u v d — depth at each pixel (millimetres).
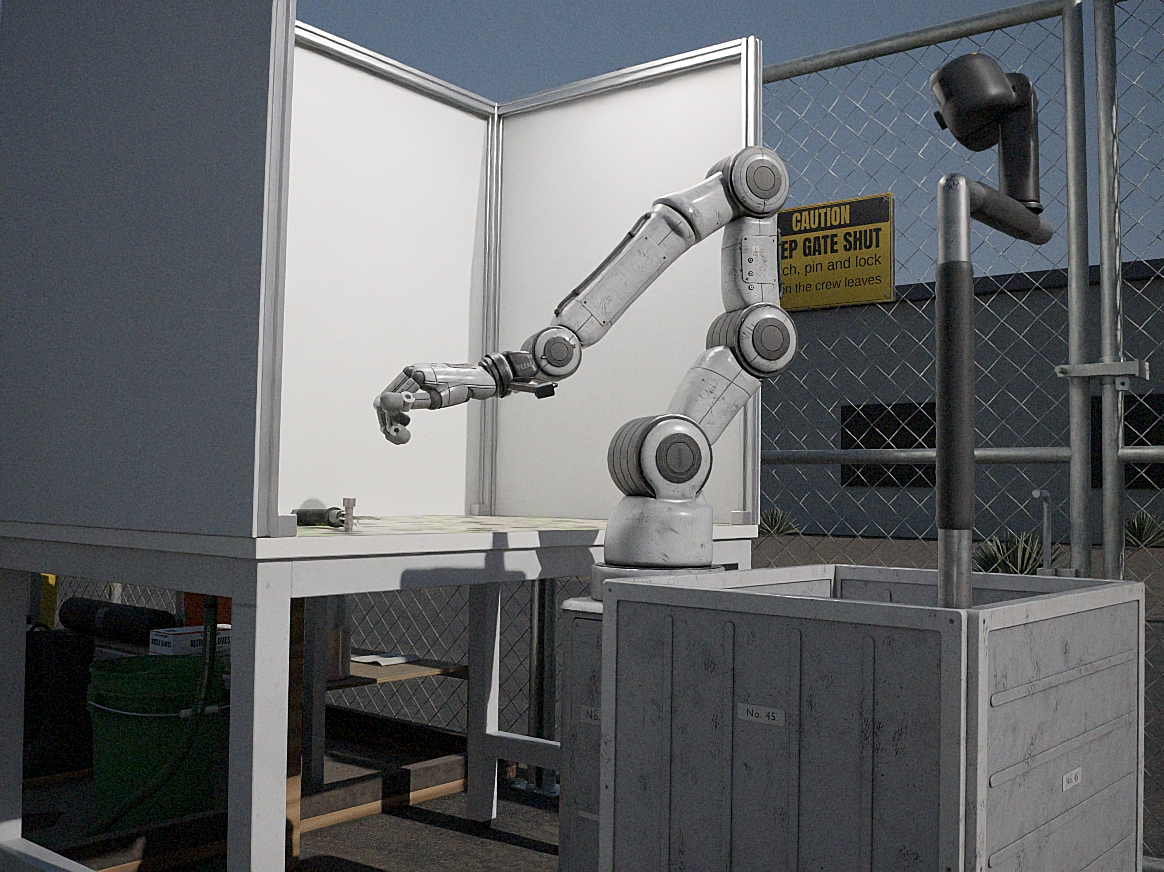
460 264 2659
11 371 1699
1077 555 2234
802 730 1187
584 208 2578
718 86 2374
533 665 2937
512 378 1586
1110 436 2206
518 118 2718
